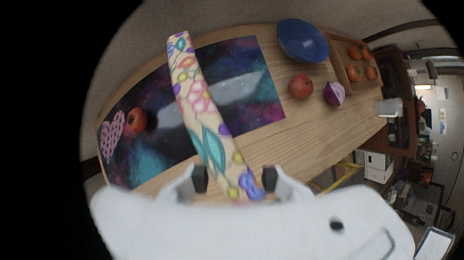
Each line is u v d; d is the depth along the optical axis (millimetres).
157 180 207
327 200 62
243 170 79
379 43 446
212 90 243
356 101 433
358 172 487
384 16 163
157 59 155
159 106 191
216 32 210
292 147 344
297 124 341
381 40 398
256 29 250
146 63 138
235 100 268
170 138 216
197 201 259
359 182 505
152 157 197
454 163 986
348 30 346
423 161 2275
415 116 511
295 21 233
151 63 148
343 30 350
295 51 298
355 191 72
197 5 87
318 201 61
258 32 255
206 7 109
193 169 73
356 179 489
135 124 132
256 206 52
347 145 435
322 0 163
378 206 59
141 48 81
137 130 143
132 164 163
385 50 459
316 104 357
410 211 2356
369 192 72
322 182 1506
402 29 192
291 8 203
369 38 396
